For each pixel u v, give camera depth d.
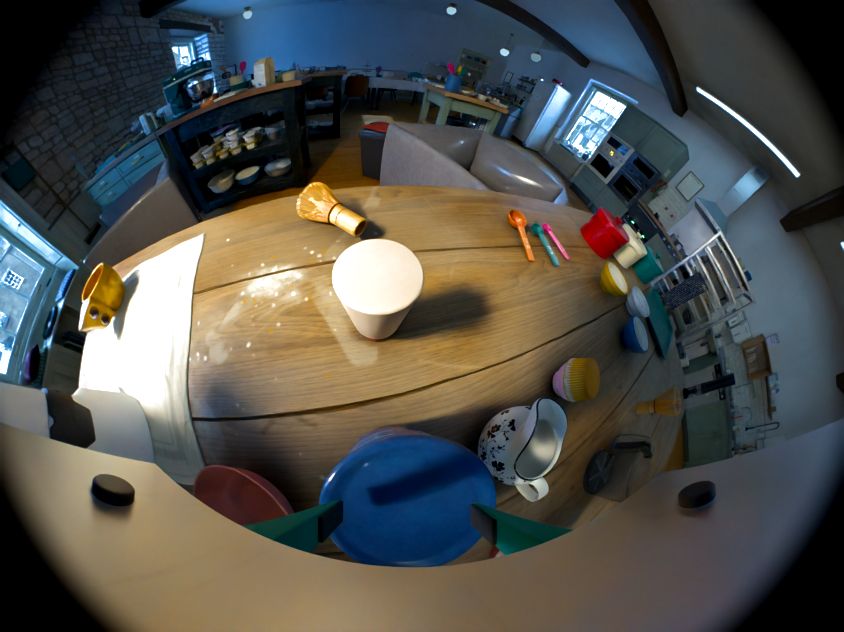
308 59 2.015
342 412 0.182
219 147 0.808
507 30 1.505
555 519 0.145
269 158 1.290
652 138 1.064
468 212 0.360
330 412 0.179
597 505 0.153
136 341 0.117
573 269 0.366
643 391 0.273
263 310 0.206
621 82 1.022
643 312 0.319
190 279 0.189
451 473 0.100
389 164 0.893
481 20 1.377
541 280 0.323
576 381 0.197
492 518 0.050
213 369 0.159
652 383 0.291
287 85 0.606
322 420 0.173
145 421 0.080
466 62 2.937
